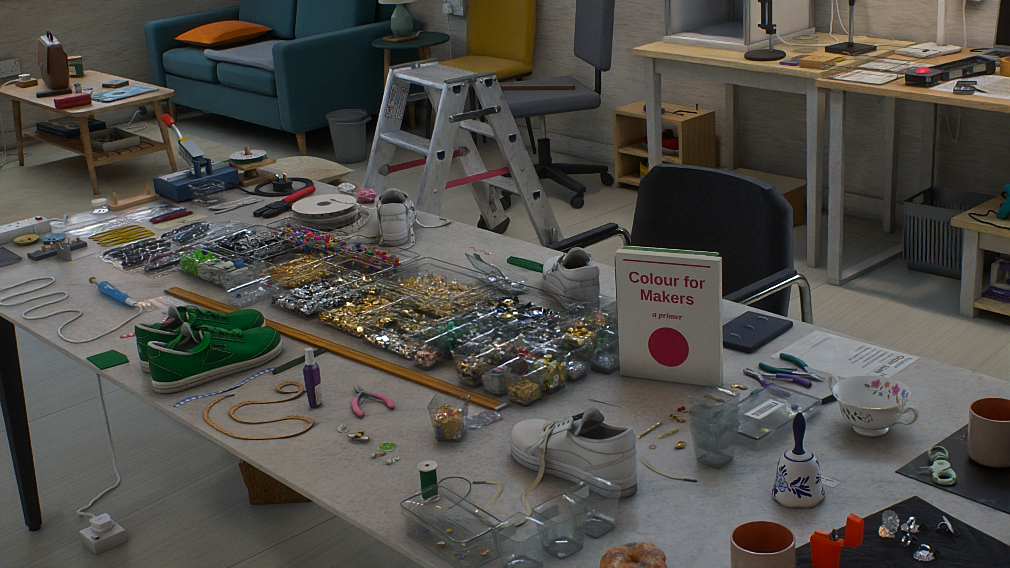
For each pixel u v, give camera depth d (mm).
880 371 2277
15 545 3413
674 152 5772
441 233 3140
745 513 1875
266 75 6800
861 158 5313
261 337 2487
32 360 4565
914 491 1900
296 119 6721
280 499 3519
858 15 5136
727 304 2607
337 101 6859
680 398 2232
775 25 4841
